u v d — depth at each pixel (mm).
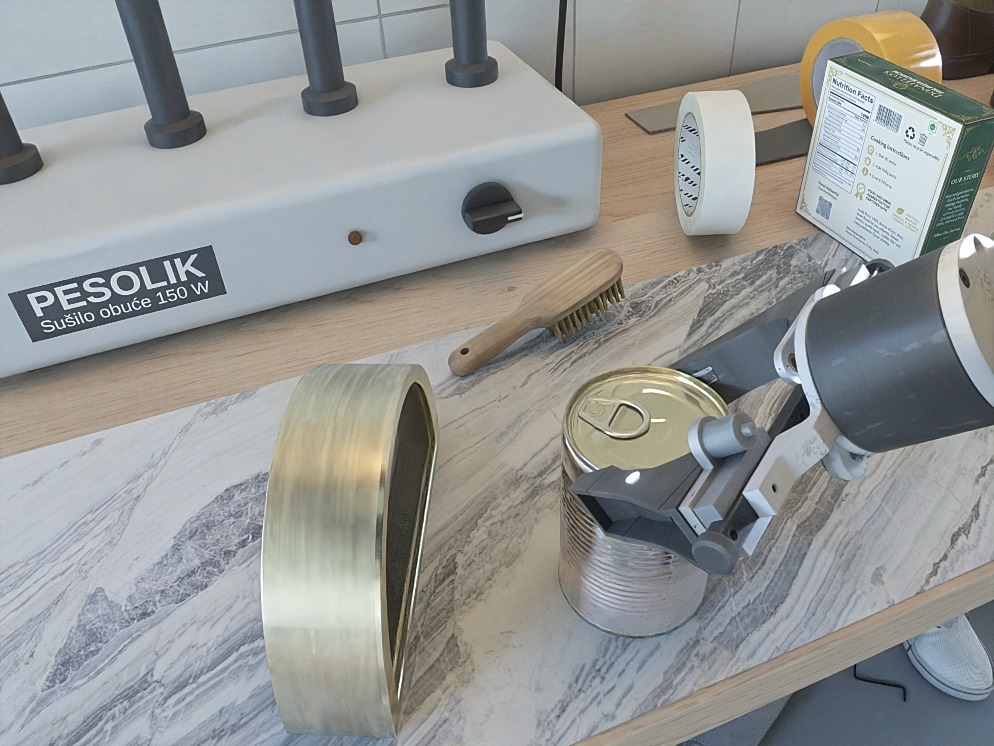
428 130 600
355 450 343
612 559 354
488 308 598
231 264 554
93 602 418
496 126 600
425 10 760
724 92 608
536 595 410
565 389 526
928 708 1019
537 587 414
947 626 1046
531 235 634
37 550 445
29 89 675
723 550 228
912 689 1040
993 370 218
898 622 398
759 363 354
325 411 359
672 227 672
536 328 545
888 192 579
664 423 349
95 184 561
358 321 593
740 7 881
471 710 366
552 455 483
